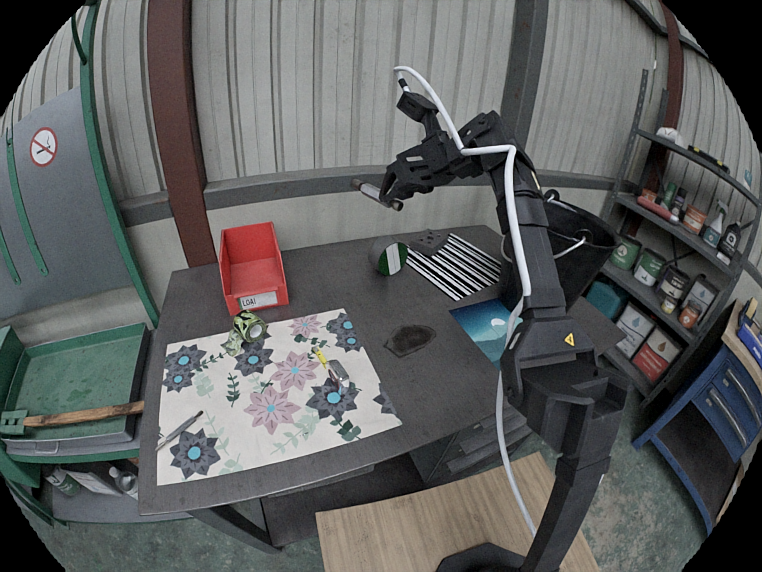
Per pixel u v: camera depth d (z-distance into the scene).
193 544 0.842
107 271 0.699
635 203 1.339
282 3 0.587
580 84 1.065
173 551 0.794
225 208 0.806
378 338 0.666
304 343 0.640
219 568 0.789
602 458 0.191
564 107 1.119
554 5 0.776
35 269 0.569
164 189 0.792
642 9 0.710
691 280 1.284
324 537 0.407
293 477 0.413
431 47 0.811
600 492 1.045
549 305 0.257
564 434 0.203
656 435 1.079
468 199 1.122
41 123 0.381
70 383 0.609
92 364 0.679
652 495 0.959
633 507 0.940
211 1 0.509
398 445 0.469
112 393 0.620
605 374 0.214
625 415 1.379
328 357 0.612
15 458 0.368
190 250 0.832
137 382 0.641
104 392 0.617
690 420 1.103
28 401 0.513
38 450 0.420
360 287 0.813
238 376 0.554
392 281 0.843
